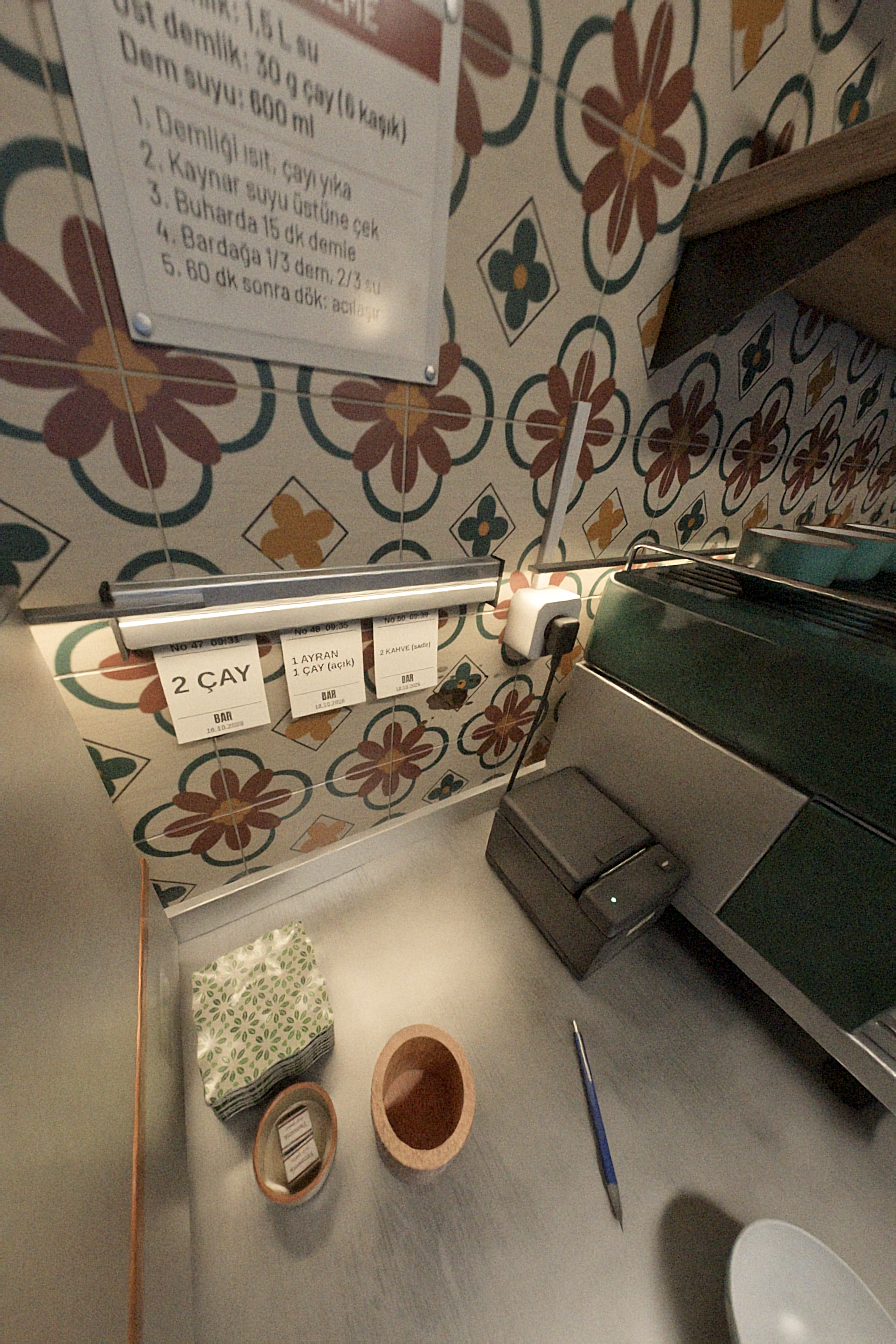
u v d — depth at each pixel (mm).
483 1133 382
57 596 288
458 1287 311
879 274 423
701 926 496
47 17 185
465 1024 453
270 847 515
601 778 587
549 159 306
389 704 497
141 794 393
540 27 268
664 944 544
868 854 348
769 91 362
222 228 239
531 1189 355
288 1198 316
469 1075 346
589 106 303
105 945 258
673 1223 345
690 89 330
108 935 266
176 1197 280
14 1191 138
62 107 198
